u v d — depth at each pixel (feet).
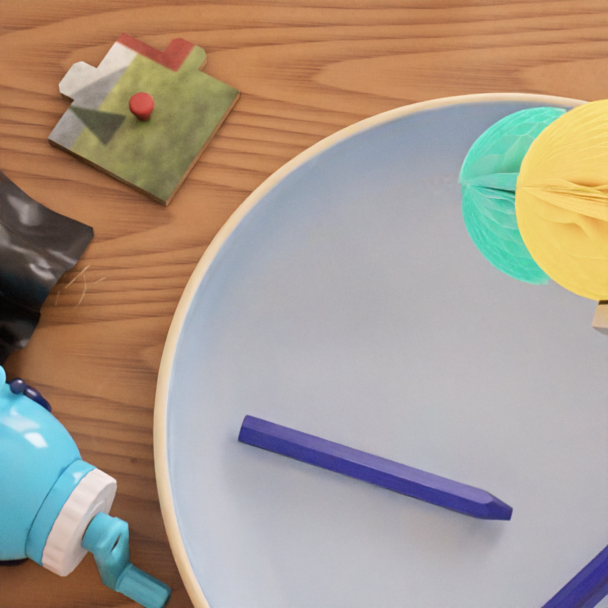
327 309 2.090
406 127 2.046
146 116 2.256
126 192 2.234
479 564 1.917
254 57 2.328
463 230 2.132
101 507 1.765
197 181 2.234
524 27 2.319
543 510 1.943
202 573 1.858
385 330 2.070
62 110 2.307
